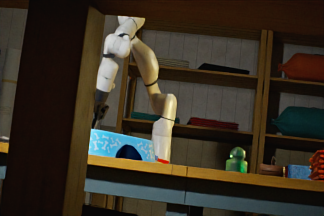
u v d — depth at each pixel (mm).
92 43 456
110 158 1802
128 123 5078
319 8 397
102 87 2279
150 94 2701
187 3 428
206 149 5271
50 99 426
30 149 423
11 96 5303
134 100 5403
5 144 1844
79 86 429
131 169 1791
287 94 5261
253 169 4705
